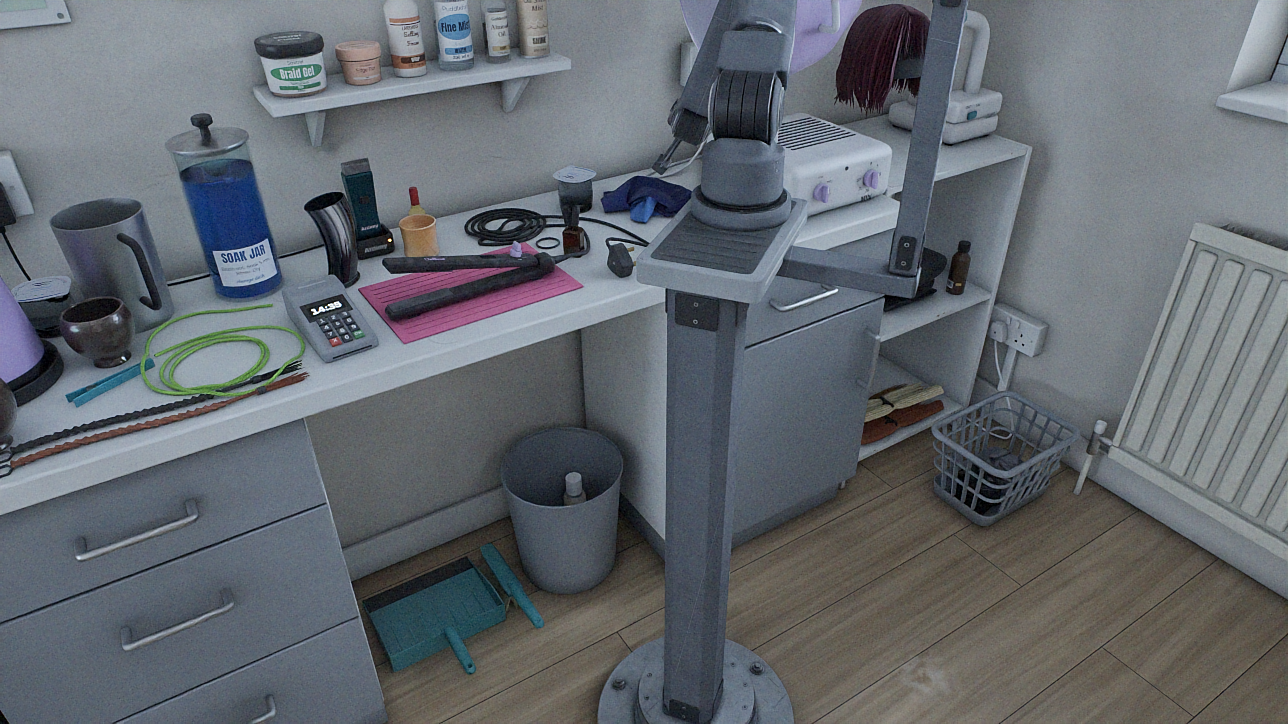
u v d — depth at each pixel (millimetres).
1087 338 2058
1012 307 2211
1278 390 1634
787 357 1664
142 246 1199
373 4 1372
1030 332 2143
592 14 1587
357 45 1318
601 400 1910
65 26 1170
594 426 1993
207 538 1154
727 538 1262
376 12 1380
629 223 1560
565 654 1717
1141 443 1915
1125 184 1866
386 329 1245
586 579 1832
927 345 2334
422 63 1365
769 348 1621
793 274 1063
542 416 1981
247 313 1287
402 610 1808
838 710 1607
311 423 1660
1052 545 1963
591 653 1718
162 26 1231
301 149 1414
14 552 1021
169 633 1144
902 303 2009
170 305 1275
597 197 1666
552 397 1971
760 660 1647
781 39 1045
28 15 1134
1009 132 2070
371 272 1400
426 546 1951
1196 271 1697
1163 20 1701
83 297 1338
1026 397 2264
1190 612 1798
